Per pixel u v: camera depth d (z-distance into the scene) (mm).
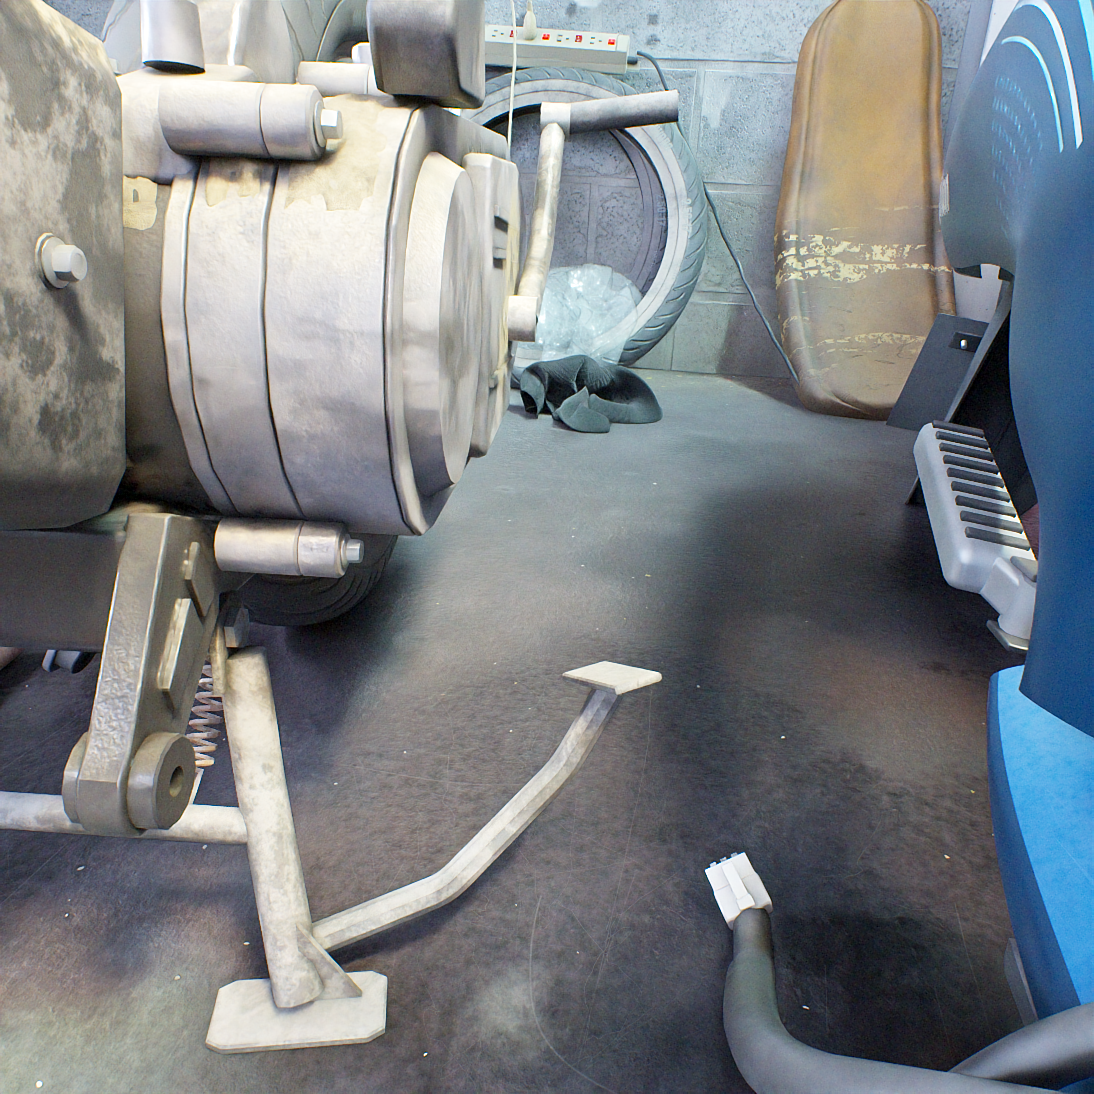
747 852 491
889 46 1491
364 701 614
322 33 491
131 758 280
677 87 1605
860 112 1531
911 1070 185
